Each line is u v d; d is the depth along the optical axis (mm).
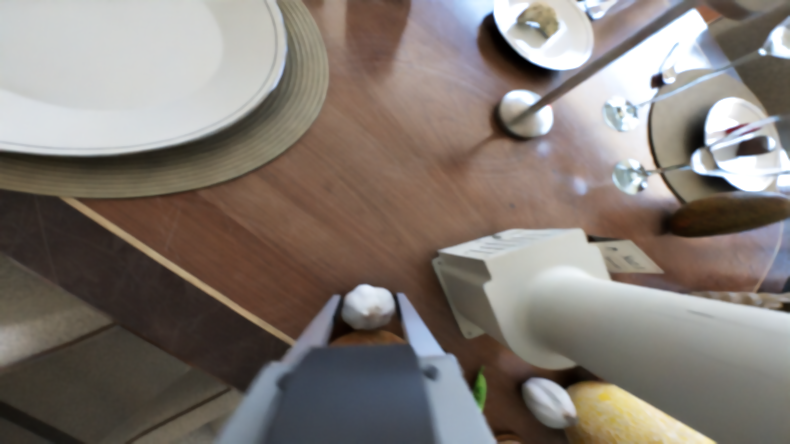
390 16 213
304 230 183
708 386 69
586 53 254
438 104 220
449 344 208
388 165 204
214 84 162
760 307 216
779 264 350
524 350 140
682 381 74
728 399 65
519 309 139
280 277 177
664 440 153
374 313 144
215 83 163
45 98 141
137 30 155
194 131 149
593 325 103
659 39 311
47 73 142
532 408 197
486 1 242
